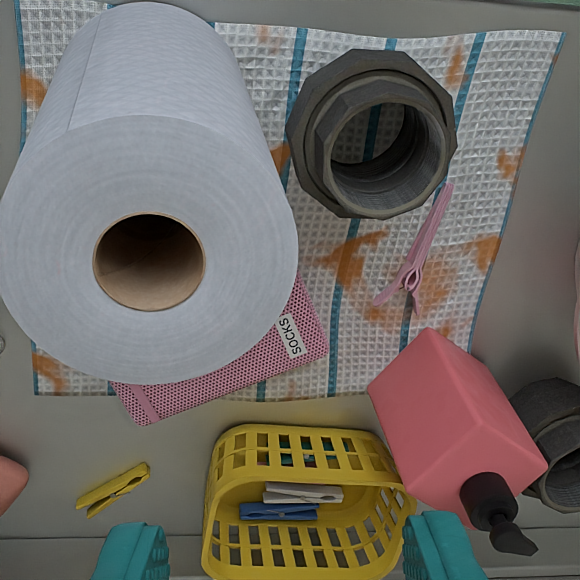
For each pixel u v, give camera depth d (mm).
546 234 614
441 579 142
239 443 675
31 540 698
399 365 637
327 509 730
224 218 315
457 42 525
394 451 587
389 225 589
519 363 676
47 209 302
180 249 369
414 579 163
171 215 311
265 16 502
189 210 311
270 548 691
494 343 662
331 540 740
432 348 614
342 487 718
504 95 549
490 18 523
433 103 486
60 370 613
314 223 580
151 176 301
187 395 615
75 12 483
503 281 631
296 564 710
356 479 618
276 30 505
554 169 586
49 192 299
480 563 737
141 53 370
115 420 648
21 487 640
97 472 674
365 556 728
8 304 321
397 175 516
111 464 671
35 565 675
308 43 512
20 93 506
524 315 651
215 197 309
